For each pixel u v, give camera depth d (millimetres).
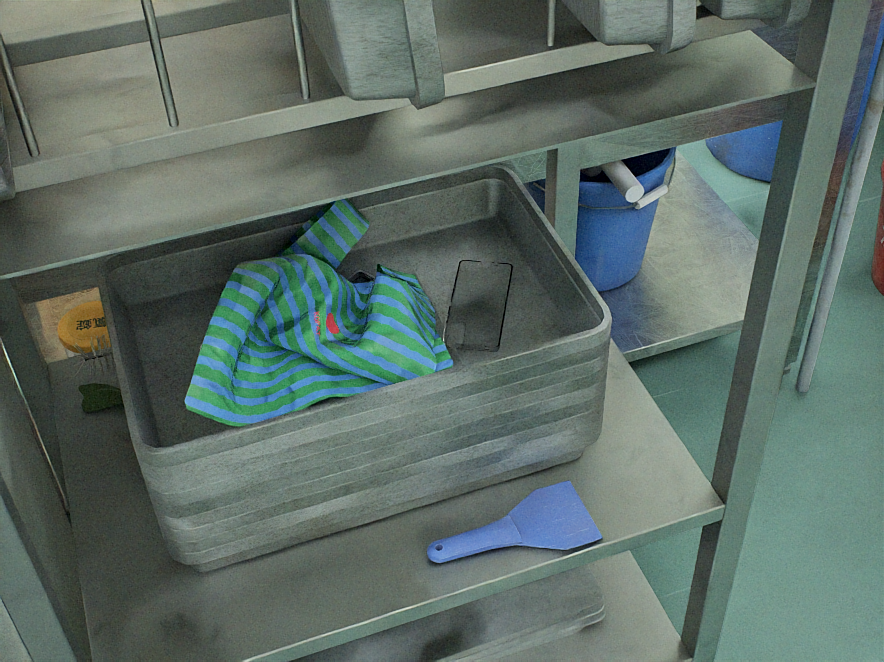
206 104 1071
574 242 1844
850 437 2259
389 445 1341
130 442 1573
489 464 1427
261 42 1159
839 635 1947
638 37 982
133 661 1331
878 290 2563
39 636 1175
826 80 1050
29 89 1108
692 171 2568
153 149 951
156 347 1450
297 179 969
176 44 1164
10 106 1085
